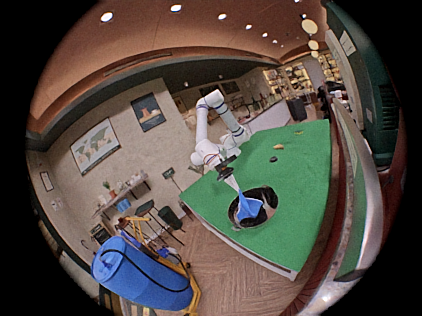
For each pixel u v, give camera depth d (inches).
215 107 43.16
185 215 79.00
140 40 41.09
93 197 43.96
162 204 72.16
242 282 23.87
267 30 81.04
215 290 23.15
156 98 72.48
